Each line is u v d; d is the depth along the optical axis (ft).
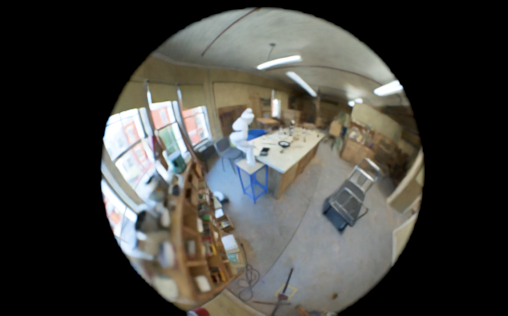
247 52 3.598
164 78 1.651
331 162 8.608
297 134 6.517
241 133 2.647
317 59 3.392
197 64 3.339
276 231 4.007
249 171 3.855
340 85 7.102
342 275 1.362
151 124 2.080
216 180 6.883
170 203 1.159
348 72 3.089
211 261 1.486
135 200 1.037
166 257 0.405
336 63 2.775
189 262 0.662
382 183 5.183
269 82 11.679
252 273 2.329
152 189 0.928
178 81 2.984
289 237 3.701
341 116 28.022
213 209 3.517
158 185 1.147
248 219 4.558
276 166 3.574
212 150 8.744
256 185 6.493
